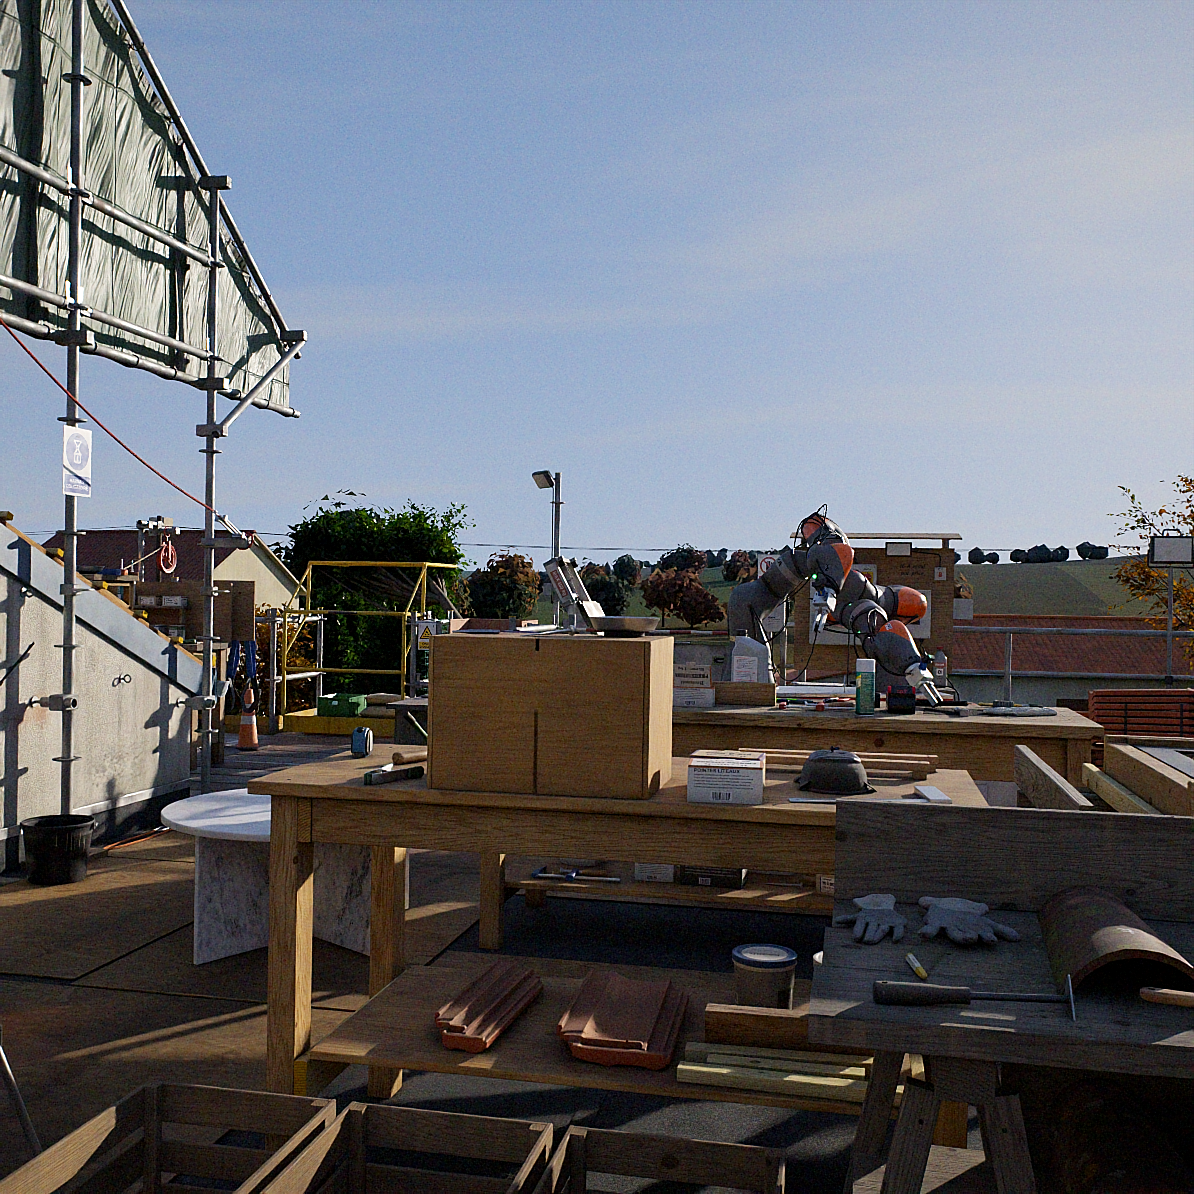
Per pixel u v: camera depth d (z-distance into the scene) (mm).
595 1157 2170
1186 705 5462
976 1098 1517
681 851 2331
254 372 7362
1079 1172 1747
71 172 5444
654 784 2416
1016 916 2037
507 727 2398
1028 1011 1566
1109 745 2843
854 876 2125
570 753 2372
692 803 2314
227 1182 2582
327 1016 3569
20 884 5072
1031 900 2065
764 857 2299
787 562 5042
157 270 6334
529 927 4591
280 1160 2062
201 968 3997
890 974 1710
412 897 4972
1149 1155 1702
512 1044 2551
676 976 4002
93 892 4961
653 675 2379
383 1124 2252
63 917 4580
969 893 2085
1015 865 2070
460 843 2421
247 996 3729
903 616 5092
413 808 2441
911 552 7604
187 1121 2333
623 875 4495
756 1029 2523
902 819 2108
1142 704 5500
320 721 10416
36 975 3905
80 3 5456
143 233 6005
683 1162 2138
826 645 7845
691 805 2304
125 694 6153
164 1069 3156
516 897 5040
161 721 6477
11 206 5242
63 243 5580
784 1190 2054
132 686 6211
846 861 2127
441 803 2408
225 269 7021
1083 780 2996
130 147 6099
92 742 5894
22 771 5402
